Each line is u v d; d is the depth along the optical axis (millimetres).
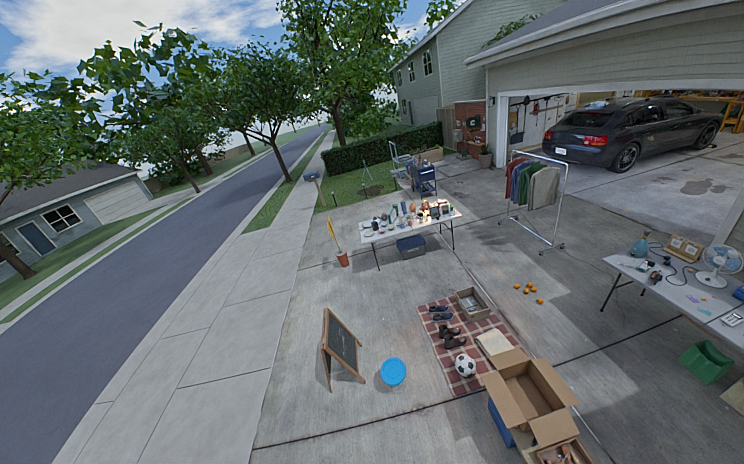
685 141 4842
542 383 1599
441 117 10297
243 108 9850
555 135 5600
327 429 2121
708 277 1708
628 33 2870
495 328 2554
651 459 1388
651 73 2776
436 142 10832
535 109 6646
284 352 3007
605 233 3485
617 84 3216
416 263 3990
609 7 2614
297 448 2026
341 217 6457
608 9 2628
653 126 4521
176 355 3342
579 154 5057
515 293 2973
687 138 4803
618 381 1866
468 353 2451
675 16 2318
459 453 1755
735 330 1349
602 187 4653
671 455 1363
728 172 3961
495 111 6373
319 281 4178
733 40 1910
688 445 1368
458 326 2762
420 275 3708
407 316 3076
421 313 3054
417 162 5954
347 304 3523
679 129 4625
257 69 8283
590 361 2070
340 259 4256
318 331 3194
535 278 3099
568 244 3492
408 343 2731
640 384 1793
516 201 3769
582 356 2132
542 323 2530
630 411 1665
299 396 2457
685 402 1580
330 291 3873
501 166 6944
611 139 4531
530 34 4028
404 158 8136
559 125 5715
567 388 1500
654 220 3435
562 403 1408
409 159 7874
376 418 2119
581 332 2326
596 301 2574
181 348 3451
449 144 10273
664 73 2634
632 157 4824
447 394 2160
